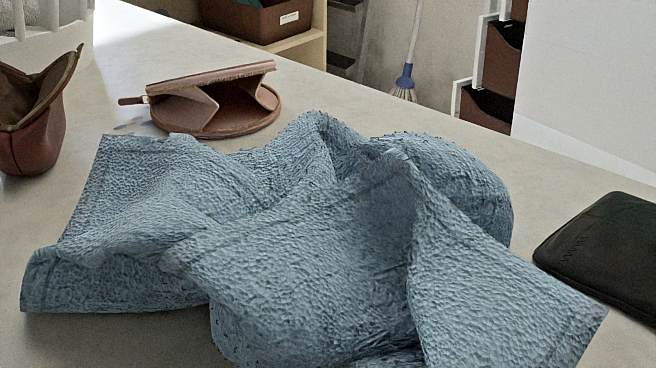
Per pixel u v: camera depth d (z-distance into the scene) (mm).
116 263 334
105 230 313
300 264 284
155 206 306
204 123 509
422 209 280
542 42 1556
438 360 236
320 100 582
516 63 1675
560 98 1557
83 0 602
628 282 352
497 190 355
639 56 1353
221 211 352
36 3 629
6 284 363
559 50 1521
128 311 334
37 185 453
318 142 371
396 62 2614
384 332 283
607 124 1466
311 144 376
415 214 280
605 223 390
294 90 600
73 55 473
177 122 522
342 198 318
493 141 518
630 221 390
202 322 339
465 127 539
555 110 1580
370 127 537
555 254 379
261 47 2157
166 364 315
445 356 237
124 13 795
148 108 563
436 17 2404
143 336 330
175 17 2308
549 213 431
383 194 319
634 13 1336
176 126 515
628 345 329
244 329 263
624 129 1432
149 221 292
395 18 2532
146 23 763
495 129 1807
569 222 416
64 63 480
